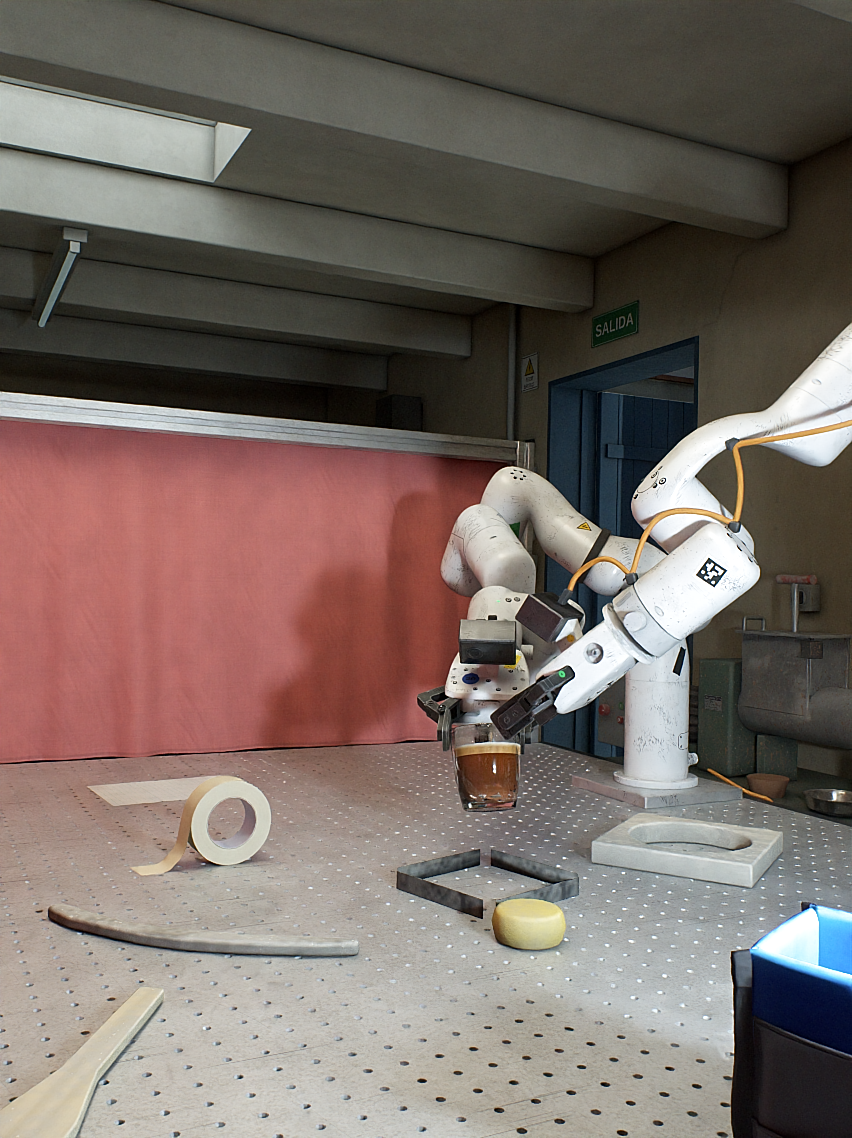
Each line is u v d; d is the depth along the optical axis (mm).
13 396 1628
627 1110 603
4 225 4120
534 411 4776
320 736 1918
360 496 1959
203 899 984
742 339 3550
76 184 3455
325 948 838
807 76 2783
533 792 1532
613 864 1131
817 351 3245
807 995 480
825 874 1120
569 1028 716
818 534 3223
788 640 2669
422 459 2017
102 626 1749
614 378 4444
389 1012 738
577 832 1288
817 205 3259
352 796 1474
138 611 1760
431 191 3666
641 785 1498
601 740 3021
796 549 3304
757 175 3311
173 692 1806
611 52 2684
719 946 885
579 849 1204
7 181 3362
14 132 3343
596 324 4336
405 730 2013
